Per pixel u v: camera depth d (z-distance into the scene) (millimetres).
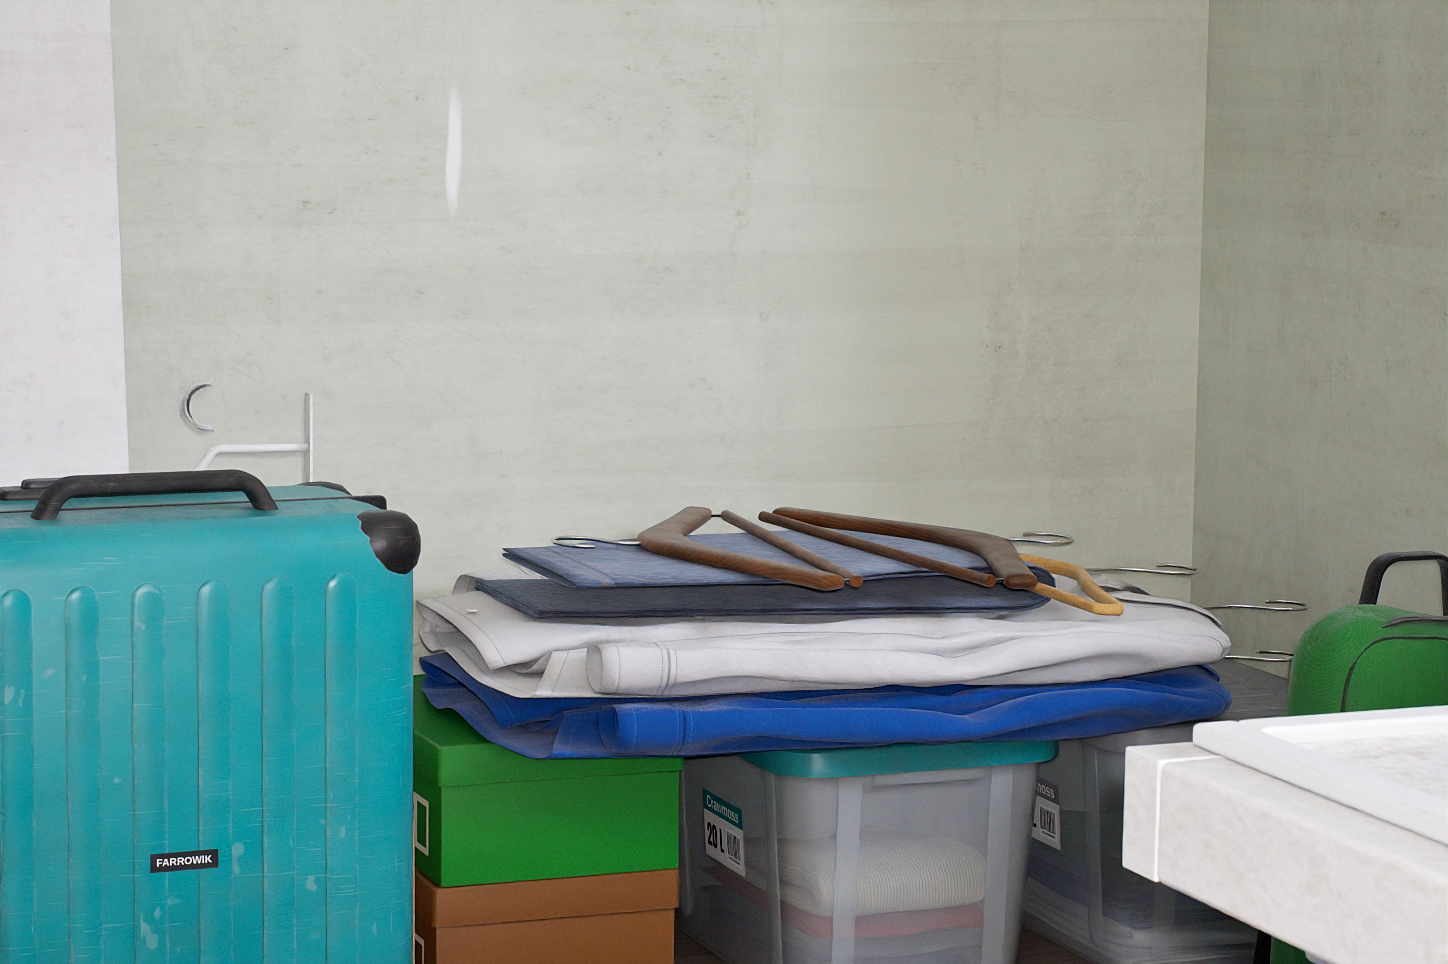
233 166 3248
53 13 3066
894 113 3494
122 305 3226
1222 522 3627
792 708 2980
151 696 2439
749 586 3254
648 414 3437
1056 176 3572
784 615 3231
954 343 3553
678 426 3450
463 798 3032
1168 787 1463
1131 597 3292
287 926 2501
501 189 3349
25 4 3057
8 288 3048
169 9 3206
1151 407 3649
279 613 2468
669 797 3106
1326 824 1354
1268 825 1386
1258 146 3529
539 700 3030
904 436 3545
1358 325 3365
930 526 3329
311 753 2494
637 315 3419
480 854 3045
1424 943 1284
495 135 3340
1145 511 3662
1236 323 3584
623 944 3111
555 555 3118
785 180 3459
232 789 2475
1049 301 3587
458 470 3370
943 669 3011
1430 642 2948
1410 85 3265
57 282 3064
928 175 3517
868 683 3000
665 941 3125
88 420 3073
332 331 3305
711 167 3428
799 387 3494
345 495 2621
